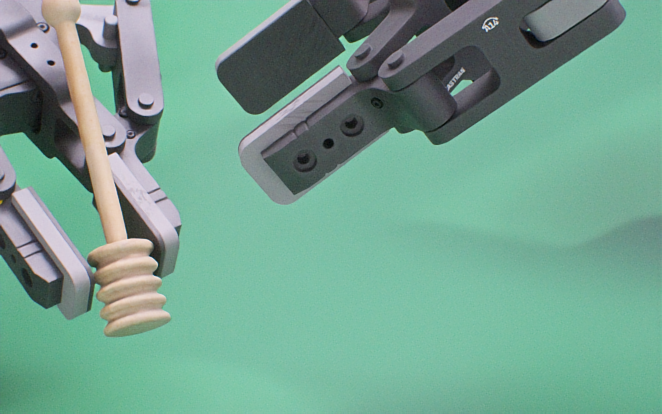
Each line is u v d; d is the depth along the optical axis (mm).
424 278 561
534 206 607
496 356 511
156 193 439
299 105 379
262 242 595
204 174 655
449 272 564
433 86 357
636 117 678
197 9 850
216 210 623
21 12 459
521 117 686
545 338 519
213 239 601
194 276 575
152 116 453
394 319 537
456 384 497
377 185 634
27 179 663
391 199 621
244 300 556
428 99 357
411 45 359
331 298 553
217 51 788
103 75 769
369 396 495
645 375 495
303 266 576
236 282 568
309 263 578
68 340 539
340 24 446
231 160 666
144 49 470
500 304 541
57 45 465
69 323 550
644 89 705
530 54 353
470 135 673
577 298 541
